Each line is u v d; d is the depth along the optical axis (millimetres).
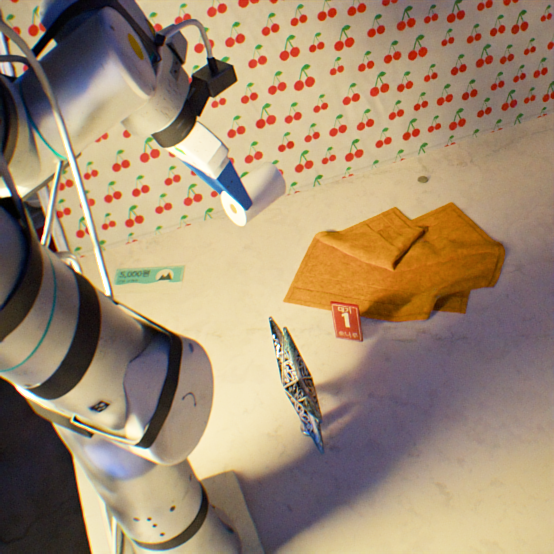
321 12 1363
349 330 1180
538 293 1273
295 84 1405
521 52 1615
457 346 1181
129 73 663
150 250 1367
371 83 1481
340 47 1414
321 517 920
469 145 1638
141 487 673
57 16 692
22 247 432
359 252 1346
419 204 1478
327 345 1184
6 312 404
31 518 1720
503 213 1450
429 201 1485
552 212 1449
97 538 853
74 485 1851
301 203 1485
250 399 1088
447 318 1232
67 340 468
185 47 870
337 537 894
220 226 1428
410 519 920
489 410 1074
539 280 1299
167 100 810
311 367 1145
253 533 875
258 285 1296
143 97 691
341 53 1421
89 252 1347
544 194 1494
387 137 1556
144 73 693
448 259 1336
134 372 549
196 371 631
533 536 891
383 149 1565
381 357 1164
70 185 1270
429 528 908
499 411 1072
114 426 562
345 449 1017
